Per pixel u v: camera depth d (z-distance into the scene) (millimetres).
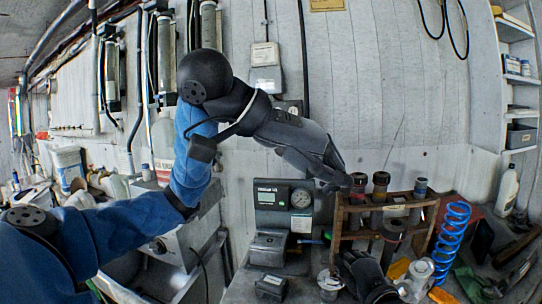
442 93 608
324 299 419
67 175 1122
